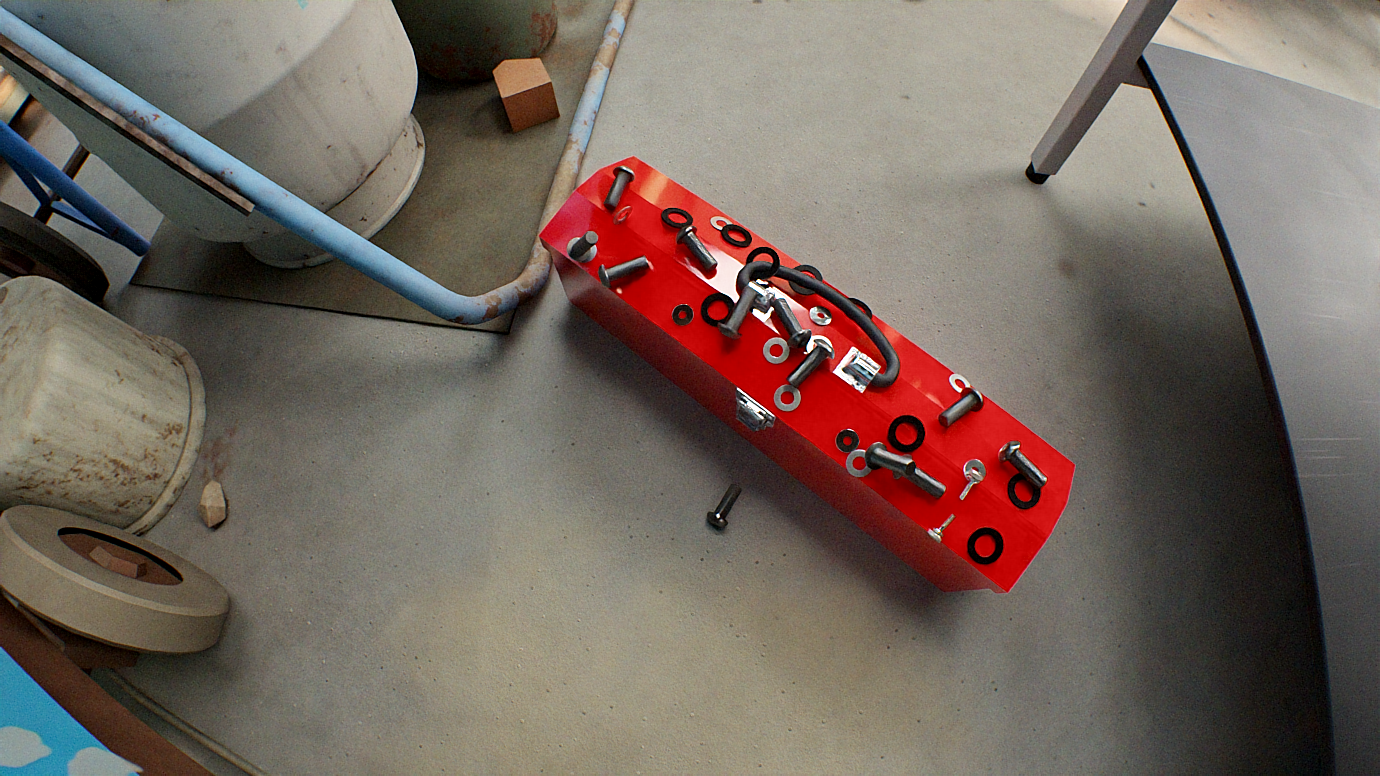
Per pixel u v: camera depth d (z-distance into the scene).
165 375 0.561
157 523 0.549
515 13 0.708
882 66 0.787
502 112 0.760
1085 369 0.594
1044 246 0.659
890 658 0.489
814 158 0.716
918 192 0.693
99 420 0.455
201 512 0.538
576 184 0.709
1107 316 0.619
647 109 0.757
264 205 0.408
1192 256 0.651
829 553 0.531
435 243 0.676
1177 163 0.717
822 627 0.504
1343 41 0.890
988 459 0.420
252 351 0.633
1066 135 0.612
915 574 0.519
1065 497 0.407
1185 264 0.647
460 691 0.487
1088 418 0.571
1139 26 0.460
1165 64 0.485
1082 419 0.571
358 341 0.633
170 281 0.675
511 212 0.690
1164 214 0.679
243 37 0.385
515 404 0.599
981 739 0.453
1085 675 0.468
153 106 0.342
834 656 0.493
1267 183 0.422
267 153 0.474
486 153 0.730
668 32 0.823
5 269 0.587
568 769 0.459
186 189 0.465
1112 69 0.514
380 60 0.534
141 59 0.340
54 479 0.419
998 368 0.598
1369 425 0.325
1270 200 0.414
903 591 0.513
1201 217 0.677
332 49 0.466
